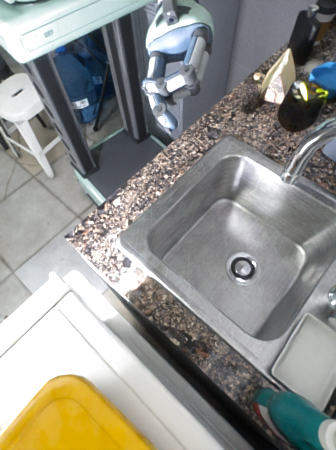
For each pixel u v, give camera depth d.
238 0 1.267
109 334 0.298
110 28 1.071
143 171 0.676
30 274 1.494
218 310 0.516
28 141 1.545
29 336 0.300
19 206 1.699
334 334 0.478
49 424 0.203
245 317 0.672
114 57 1.181
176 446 0.252
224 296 0.698
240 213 0.806
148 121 1.752
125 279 0.553
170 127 0.348
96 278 1.469
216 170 0.700
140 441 0.194
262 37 1.325
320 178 0.646
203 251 0.756
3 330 0.306
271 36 1.294
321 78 0.794
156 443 0.253
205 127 0.736
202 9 0.346
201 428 0.258
